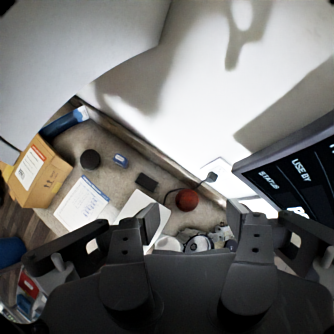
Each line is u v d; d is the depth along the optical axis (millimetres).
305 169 118
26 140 70
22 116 55
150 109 310
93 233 59
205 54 144
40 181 282
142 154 534
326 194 112
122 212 342
